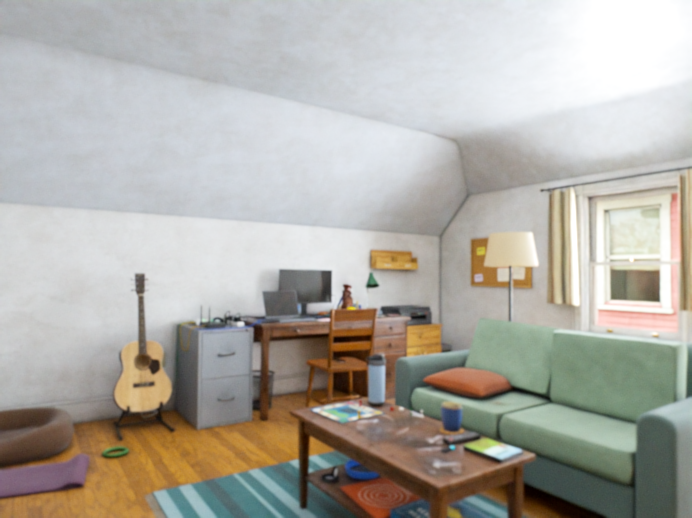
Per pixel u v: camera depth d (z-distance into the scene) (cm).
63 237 351.4
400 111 385.7
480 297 516.8
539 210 459.9
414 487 162.2
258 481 256.3
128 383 336.0
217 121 352.2
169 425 351.1
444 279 561.7
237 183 398.8
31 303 339.4
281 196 427.8
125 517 216.9
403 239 536.4
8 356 331.1
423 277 552.4
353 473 224.0
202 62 299.4
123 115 321.8
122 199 366.6
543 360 276.2
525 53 282.4
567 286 418.7
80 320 356.6
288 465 278.5
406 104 369.8
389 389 434.4
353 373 445.8
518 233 340.5
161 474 264.7
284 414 383.1
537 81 322.7
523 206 474.9
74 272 355.0
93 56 289.4
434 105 371.2
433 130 434.9
